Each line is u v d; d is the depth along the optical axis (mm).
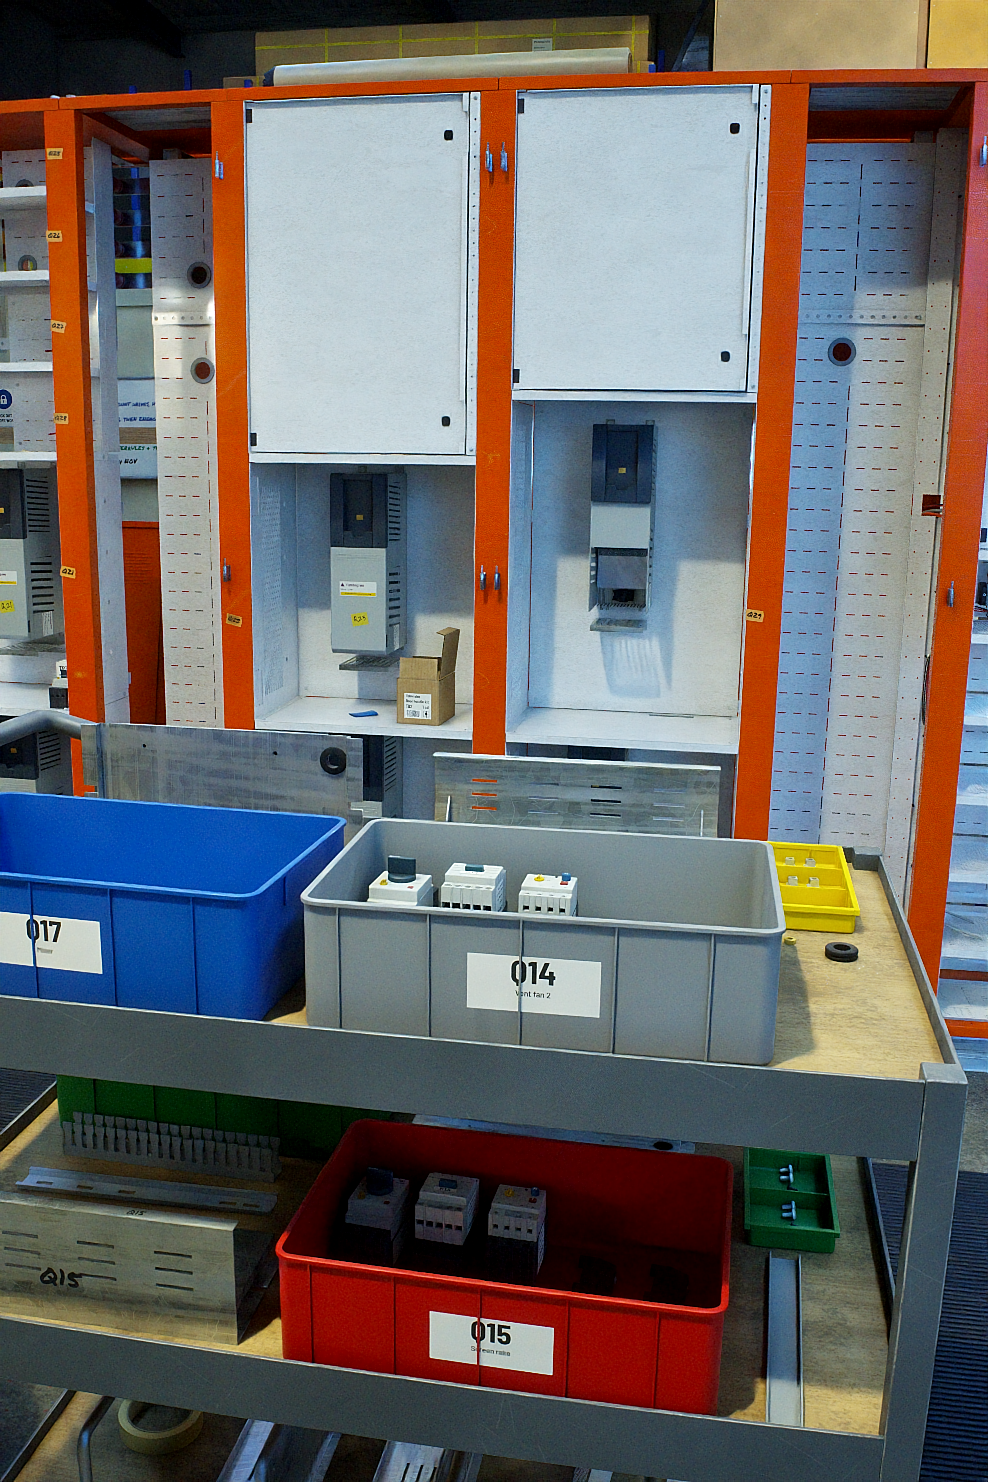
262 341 2885
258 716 3089
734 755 3214
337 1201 1201
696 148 2638
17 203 3081
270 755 1387
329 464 3239
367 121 2746
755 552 2782
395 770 3292
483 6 10867
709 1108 933
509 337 2778
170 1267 1083
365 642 3099
